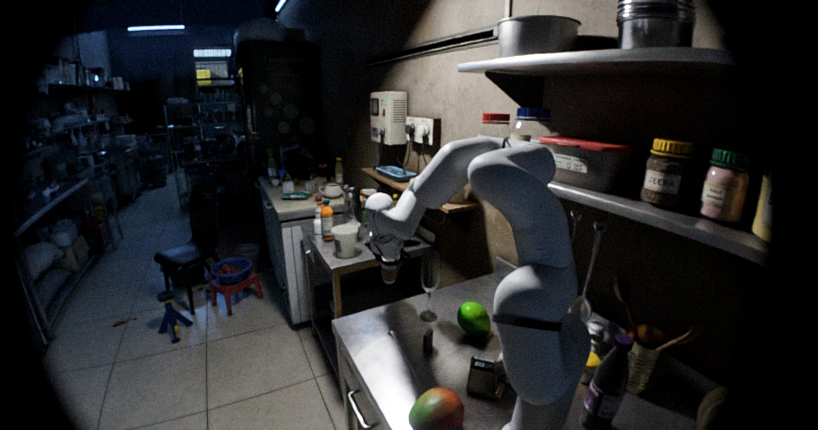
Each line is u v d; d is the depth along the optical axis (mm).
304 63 2896
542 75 994
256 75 2748
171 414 1580
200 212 2636
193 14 5648
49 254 2303
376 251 1034
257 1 5976
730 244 460
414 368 846
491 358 876
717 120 608
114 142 6033
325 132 3228
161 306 2499
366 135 2327
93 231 2987
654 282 789
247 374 1889
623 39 594
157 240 3741
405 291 2128
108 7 4928
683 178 572
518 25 782
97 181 3219
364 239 1767
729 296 625
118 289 2699
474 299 1145
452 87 1411
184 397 1695
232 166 4679
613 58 572
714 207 520
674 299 745
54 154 3553
